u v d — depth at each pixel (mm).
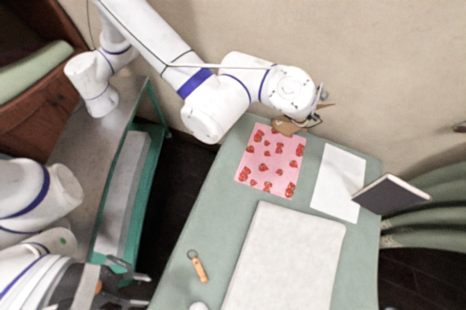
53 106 990
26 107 862
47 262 304
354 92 741
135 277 359
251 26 688
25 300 271
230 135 856
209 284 578
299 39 660
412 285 1124
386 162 984
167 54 366
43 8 895
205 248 638
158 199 1435
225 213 699
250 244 627
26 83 860
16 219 431
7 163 386
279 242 632
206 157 1608
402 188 502
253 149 823
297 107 421
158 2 702
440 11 442
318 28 593
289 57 743
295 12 578
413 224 841
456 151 743
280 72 409
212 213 698
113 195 1112
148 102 1412
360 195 656
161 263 1212
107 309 1037
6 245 466
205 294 560
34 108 895
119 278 342
